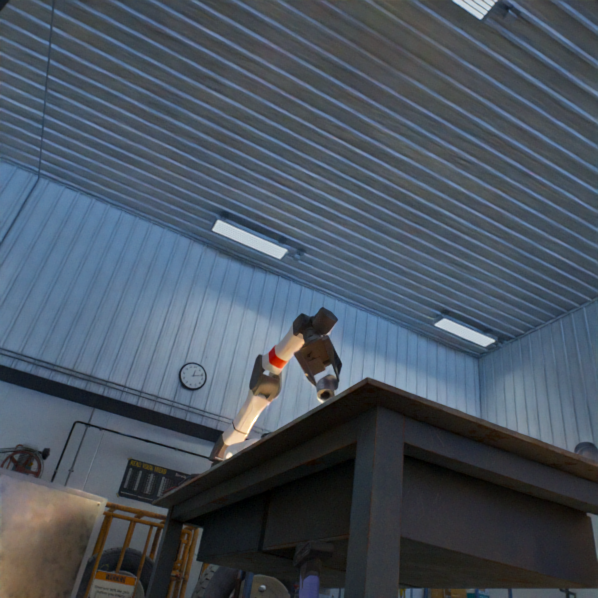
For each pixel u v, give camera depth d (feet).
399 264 27.342
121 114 21.711
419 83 18.589
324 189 23.605
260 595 14.179
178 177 24.175
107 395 22.421
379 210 24.230
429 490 3.406
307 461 3.591
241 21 17.638
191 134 22.049
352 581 2.600
